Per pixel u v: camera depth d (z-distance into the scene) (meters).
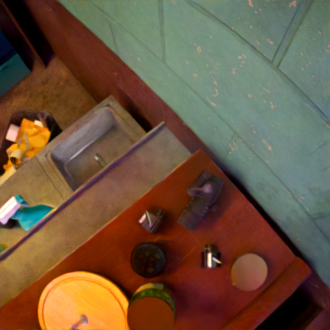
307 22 0.199
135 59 0.643
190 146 0.767
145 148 0.662
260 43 0.271
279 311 0.858
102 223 0.619
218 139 0.566
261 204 0.599
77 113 1.869
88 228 0.617
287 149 0.370
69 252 0.603
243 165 0.545
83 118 0.966
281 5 0.209
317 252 0.486
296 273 0.519
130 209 0.600
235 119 0.446
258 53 0.286
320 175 0.334
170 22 0.393
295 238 0.546
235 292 0.538
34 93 1.942
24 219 0.701
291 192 0.439
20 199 0.621
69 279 0.544
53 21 1.159
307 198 0.403
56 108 1.891
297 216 0.474
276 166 0.430
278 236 0.566
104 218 0.622
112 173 0.650
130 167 0.651
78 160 1.070
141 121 1.083
